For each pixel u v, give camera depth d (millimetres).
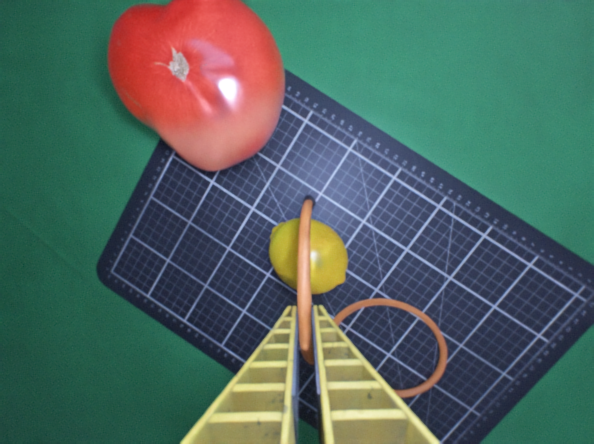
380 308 215
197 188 220
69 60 221
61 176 236
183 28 115
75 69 222
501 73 186
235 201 217
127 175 228
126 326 248
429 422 222
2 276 257
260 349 75
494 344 208
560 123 186
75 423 270
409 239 205
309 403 233
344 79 198
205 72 122
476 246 200
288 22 198
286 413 53
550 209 194
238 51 123
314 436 240
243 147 155
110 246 236
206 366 244
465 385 215
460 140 195
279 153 208
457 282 205
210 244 225
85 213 238
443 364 208
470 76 188
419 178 198
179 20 115
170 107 130
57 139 232
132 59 122
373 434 53
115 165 228
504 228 196
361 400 61
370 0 190
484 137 192
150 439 261
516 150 191
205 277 229
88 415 266
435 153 198
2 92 232
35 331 261
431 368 216
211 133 139
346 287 216
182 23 115
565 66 181
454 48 187
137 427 261
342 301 218
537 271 197
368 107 199
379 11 190
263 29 133
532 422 215
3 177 243
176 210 224
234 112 135
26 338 263
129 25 120
